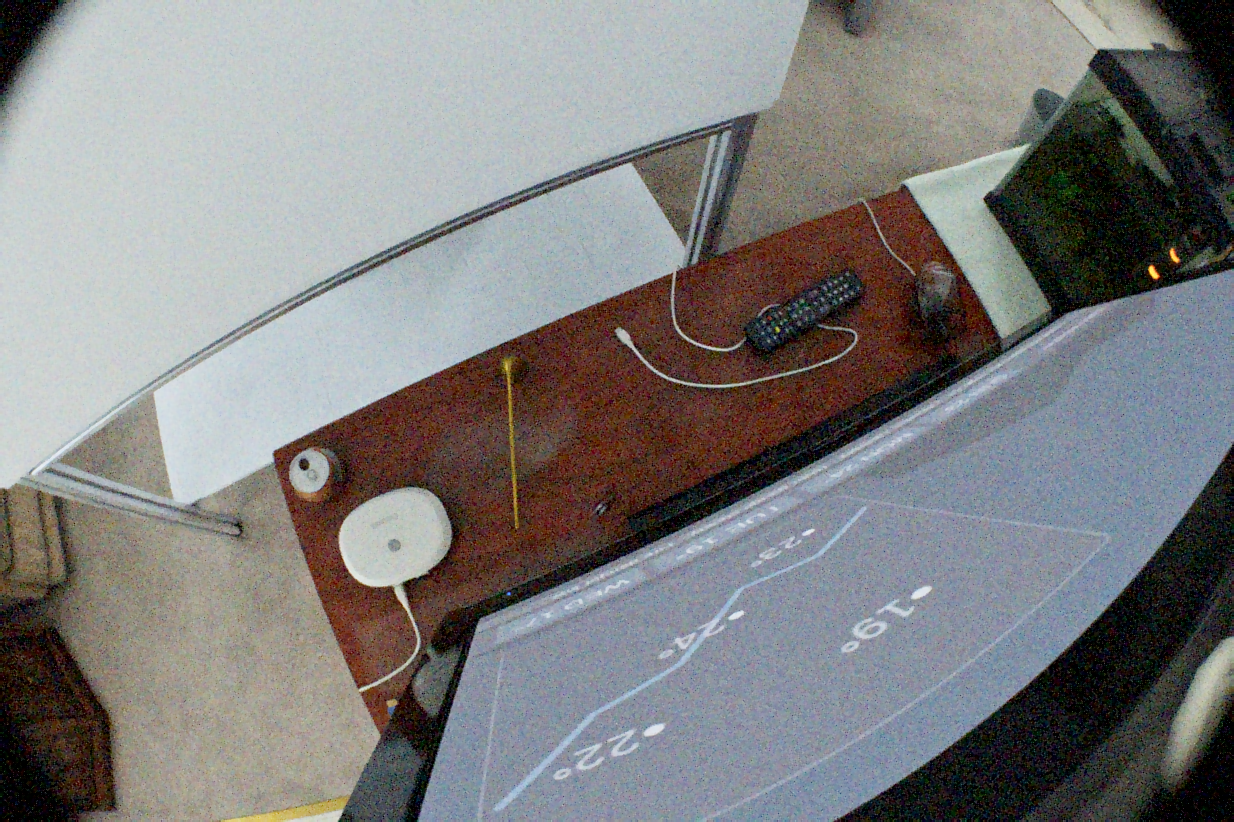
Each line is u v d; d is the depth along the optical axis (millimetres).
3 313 368
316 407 1189
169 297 530
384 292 1259
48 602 1243
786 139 1662
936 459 478
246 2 304
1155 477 227
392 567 721
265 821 1126
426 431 802
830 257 880
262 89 387
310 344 1227
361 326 1238
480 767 294
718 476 782
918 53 1818
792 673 270
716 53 596
